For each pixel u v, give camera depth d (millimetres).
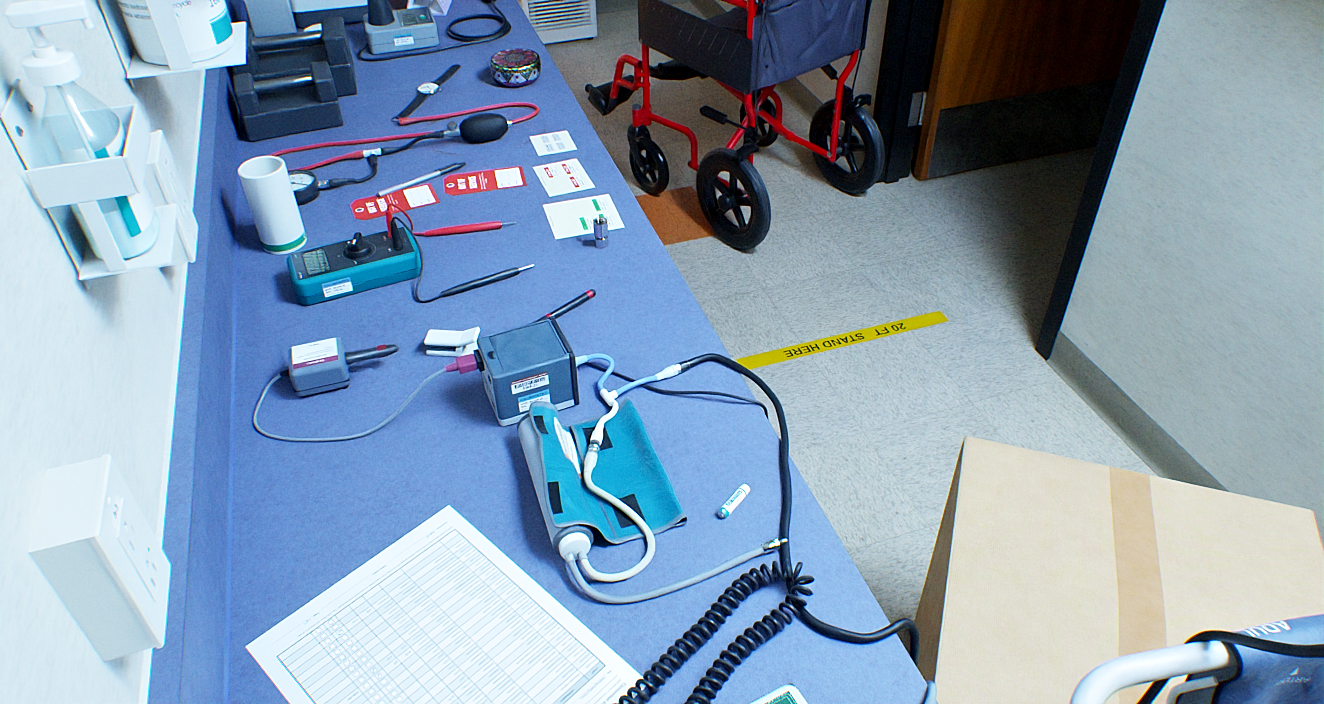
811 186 3164
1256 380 1872
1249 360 1877
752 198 2698
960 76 2966
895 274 2777
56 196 673
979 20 2864
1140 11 1937
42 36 649
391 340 1128
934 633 1348
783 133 3108
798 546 893
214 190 1220
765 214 2695
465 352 1100
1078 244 2262
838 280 2754
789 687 736
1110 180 2134
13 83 684
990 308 2651
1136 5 3035
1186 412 2064
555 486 891
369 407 1039
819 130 3092
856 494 2127
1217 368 1957
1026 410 2335
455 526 911
